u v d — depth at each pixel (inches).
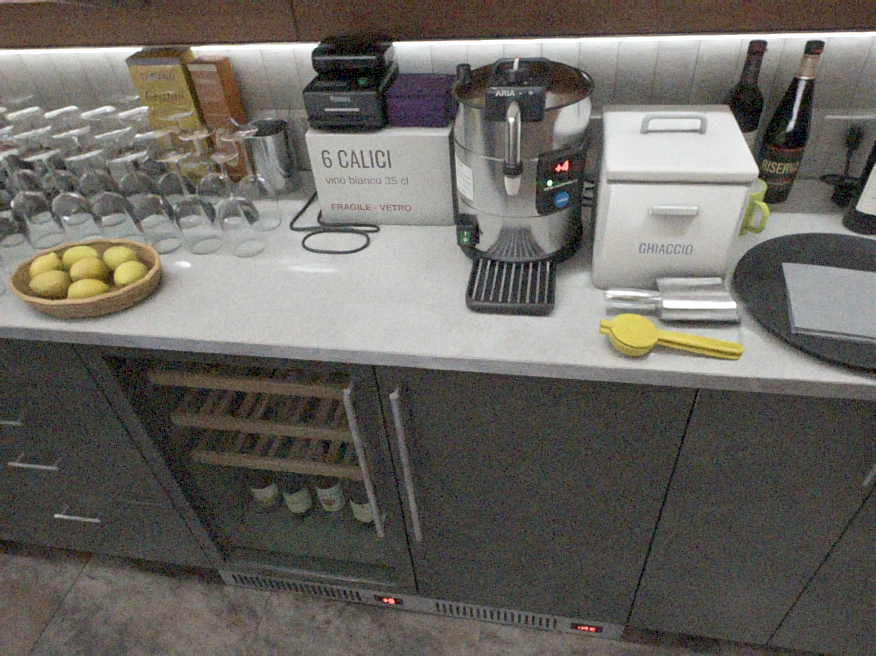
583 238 46.31
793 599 50.60
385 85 44.70
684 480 42.76
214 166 56.06
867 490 40.27
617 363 36.06
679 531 46.92
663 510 45.49
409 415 43.12
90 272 43.55
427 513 51.32
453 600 61.36
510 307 39.52
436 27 47.41
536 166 38.12
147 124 57.84
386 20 47.69
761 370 34.85
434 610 64.12
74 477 57.63
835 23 42.80
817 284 39.43
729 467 41.06
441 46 48.65
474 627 63.48
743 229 44.62
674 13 44.06
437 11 46.64
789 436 38.19
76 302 41.22
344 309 41.72
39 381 48.06
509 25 46.43
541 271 42.69
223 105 52.16
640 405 38.59
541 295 40.66
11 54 55.40
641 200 36.55
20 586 70.43
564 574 54.21
